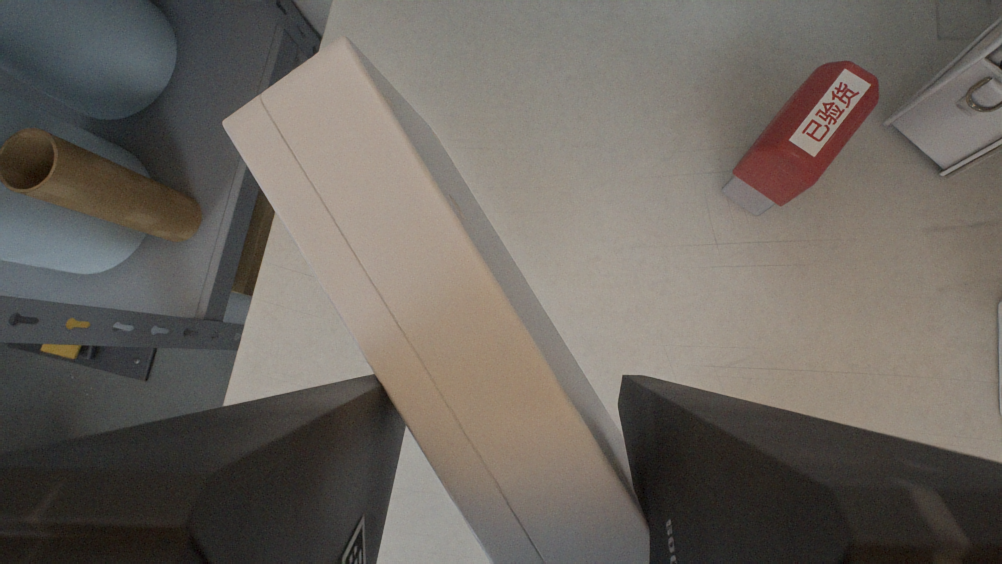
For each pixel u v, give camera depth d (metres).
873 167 0.339
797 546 0.052
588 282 0.349
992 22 0.342
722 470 0.070
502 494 0.110
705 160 0.351
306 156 0.111
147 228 0.618
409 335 0.111
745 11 0.360
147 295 0.676
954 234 0.329
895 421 0.320
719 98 0.355
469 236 0.109
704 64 0.359
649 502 0.108
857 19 0.352
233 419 0.073
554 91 0.368
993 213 0.328
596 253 0.351
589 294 0.348
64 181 0.495
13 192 0.518
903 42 0.347
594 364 0.343
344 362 0.360
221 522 0.051
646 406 0.111
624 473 0.122
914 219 0.333
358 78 0.109
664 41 0.364
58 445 0.058
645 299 0.344
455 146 0.371
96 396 1.236
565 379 0.121
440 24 0.383
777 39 0.356
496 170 0.365
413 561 0.340
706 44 0.360
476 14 0.381
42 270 0.696
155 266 0.679
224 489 0.051
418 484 0.345
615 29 0.369
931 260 0.329
